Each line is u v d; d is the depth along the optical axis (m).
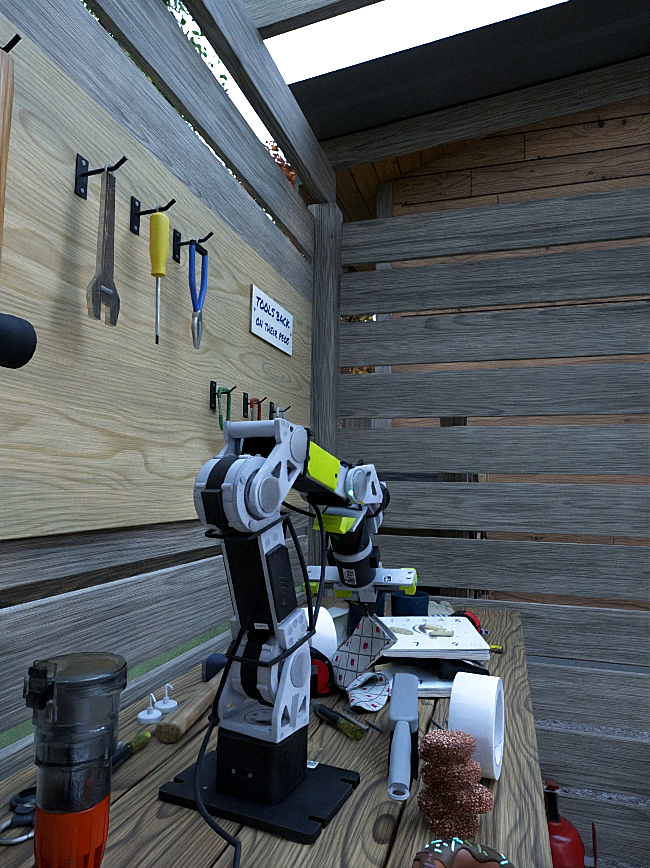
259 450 0.673
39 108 0.717
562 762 1.547
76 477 0.772
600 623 1.550
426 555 1.700
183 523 1.063
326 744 0.738
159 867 0.499
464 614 1.178
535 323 1.668
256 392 1.339
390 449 1.759
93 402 0.806
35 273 0.708
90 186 0.804
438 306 1.755
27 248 0.696
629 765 1.501
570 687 1.558
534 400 1.650
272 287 1.439
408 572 0.829
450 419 1.835
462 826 0.547
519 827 0.566
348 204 4.053
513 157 3.689
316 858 0.514
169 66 1.033
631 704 1.512
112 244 0.771
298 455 0.634
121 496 0.862
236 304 1.243
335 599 1.654
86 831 0.445
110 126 0.847
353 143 1.855
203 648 1.130
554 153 3.616
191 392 1.060
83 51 0.820
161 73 1.009
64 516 0.750
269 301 1.403
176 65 1.056
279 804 0.581
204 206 1.113
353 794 0.621
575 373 1.624
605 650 1.541
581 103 1.659
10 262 0.672
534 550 1.615
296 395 1.599
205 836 0.543
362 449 1.785
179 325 1.022
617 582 1.547
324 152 1.882
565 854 1.332
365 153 1.840
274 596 0.605
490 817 0.582
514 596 3.456
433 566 1.691
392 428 1.763
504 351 1.686
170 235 0.998
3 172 0.595
